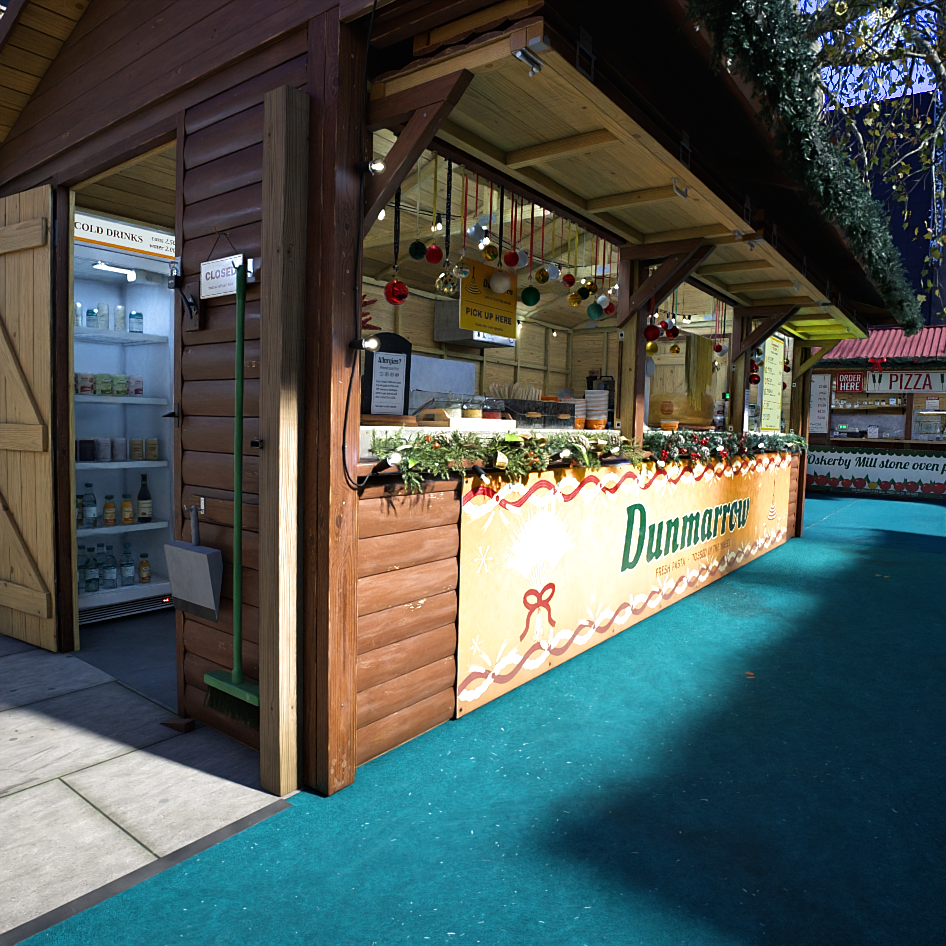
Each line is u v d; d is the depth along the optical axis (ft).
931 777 6.519
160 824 5.509
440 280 7.691
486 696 8.125
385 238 14.173
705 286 14.064
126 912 4.466
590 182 8.354
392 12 5.476
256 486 6.537
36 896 4.563
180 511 7.345
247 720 6.311
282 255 5.657
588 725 7.662
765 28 5.211
